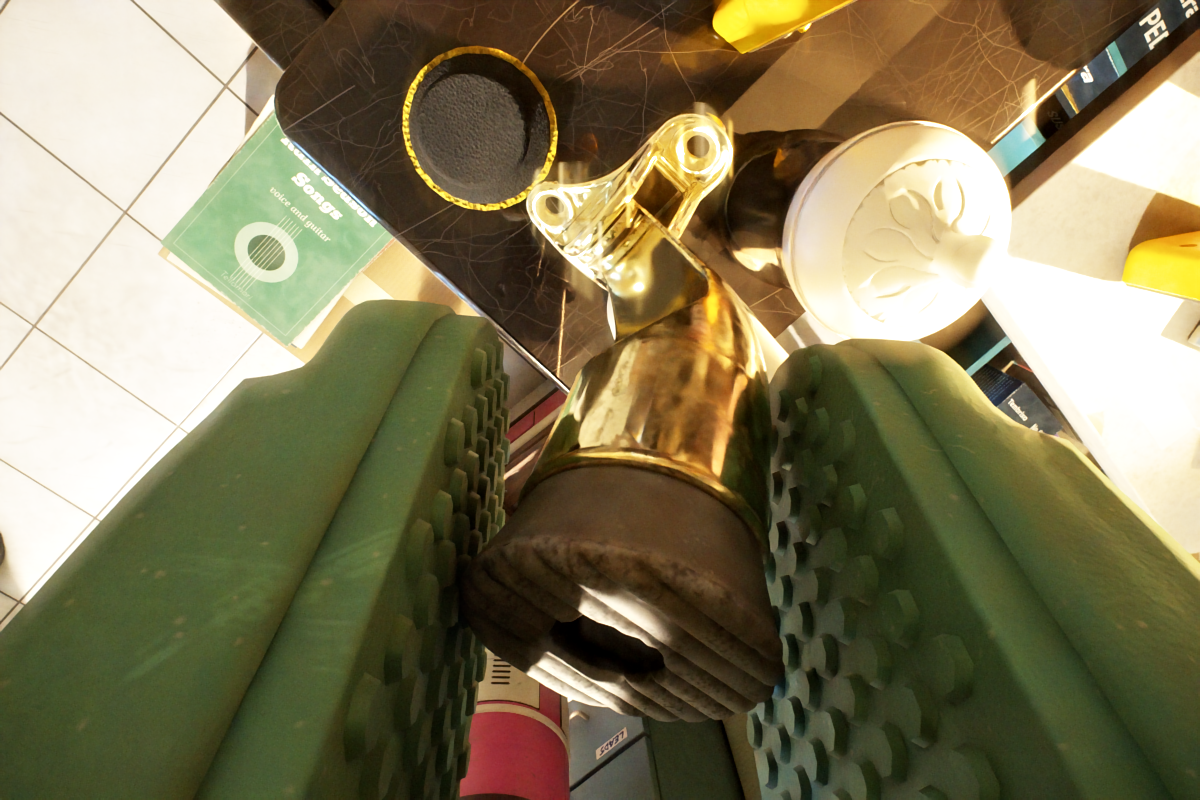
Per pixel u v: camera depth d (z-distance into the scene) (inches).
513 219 11.98
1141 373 13.79
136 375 49.34
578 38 10.97
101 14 40.64
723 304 2.29
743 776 53.24
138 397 50.01
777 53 11.32
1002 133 12.20
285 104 10.95
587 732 52.58
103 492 52.68
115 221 45.19
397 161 11.43
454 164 9.85
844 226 7.37
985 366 32.82
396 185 11.58
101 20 40.76
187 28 41.32
